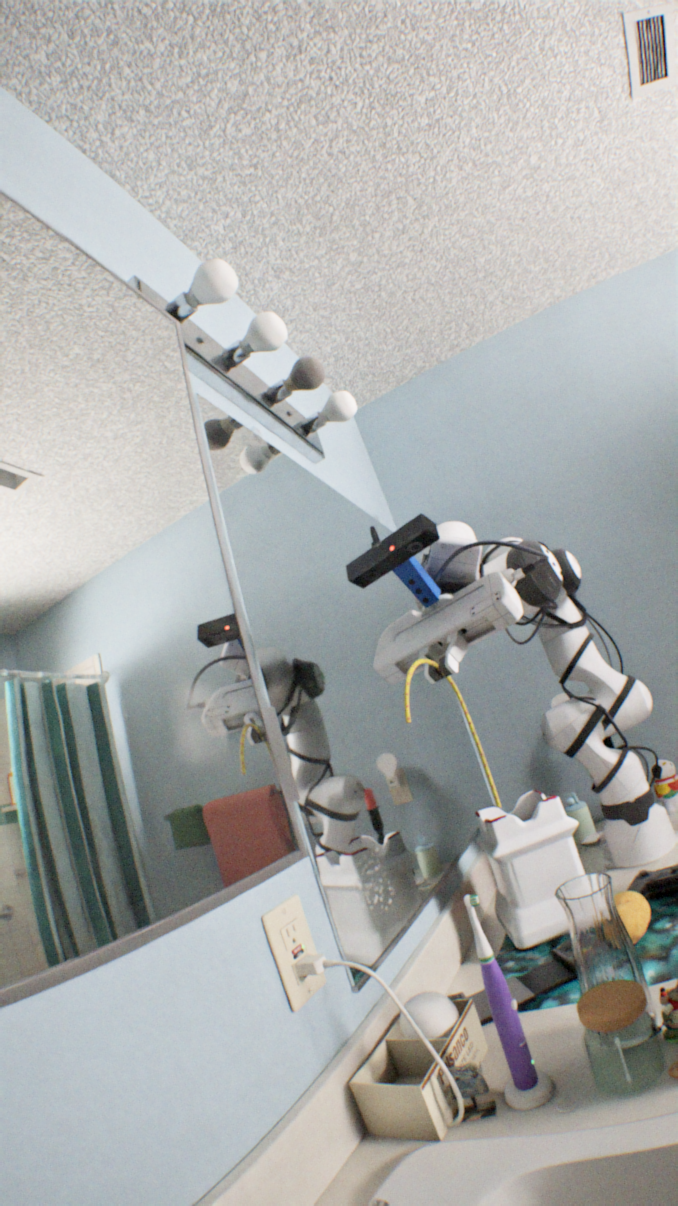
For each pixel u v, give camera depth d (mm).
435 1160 306
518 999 563
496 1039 503
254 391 953
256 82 721
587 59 753
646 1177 219
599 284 1516
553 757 1375
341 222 1103
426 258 1279
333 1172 317
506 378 1622
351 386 1729
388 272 1296
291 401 1260
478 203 1133
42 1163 167
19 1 403
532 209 1180
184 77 669
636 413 1413
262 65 690
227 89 719
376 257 1236
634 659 1320
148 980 322
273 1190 261
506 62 760
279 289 1250
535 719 1417
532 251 1331
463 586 624
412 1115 362
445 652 585
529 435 1558
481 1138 323
